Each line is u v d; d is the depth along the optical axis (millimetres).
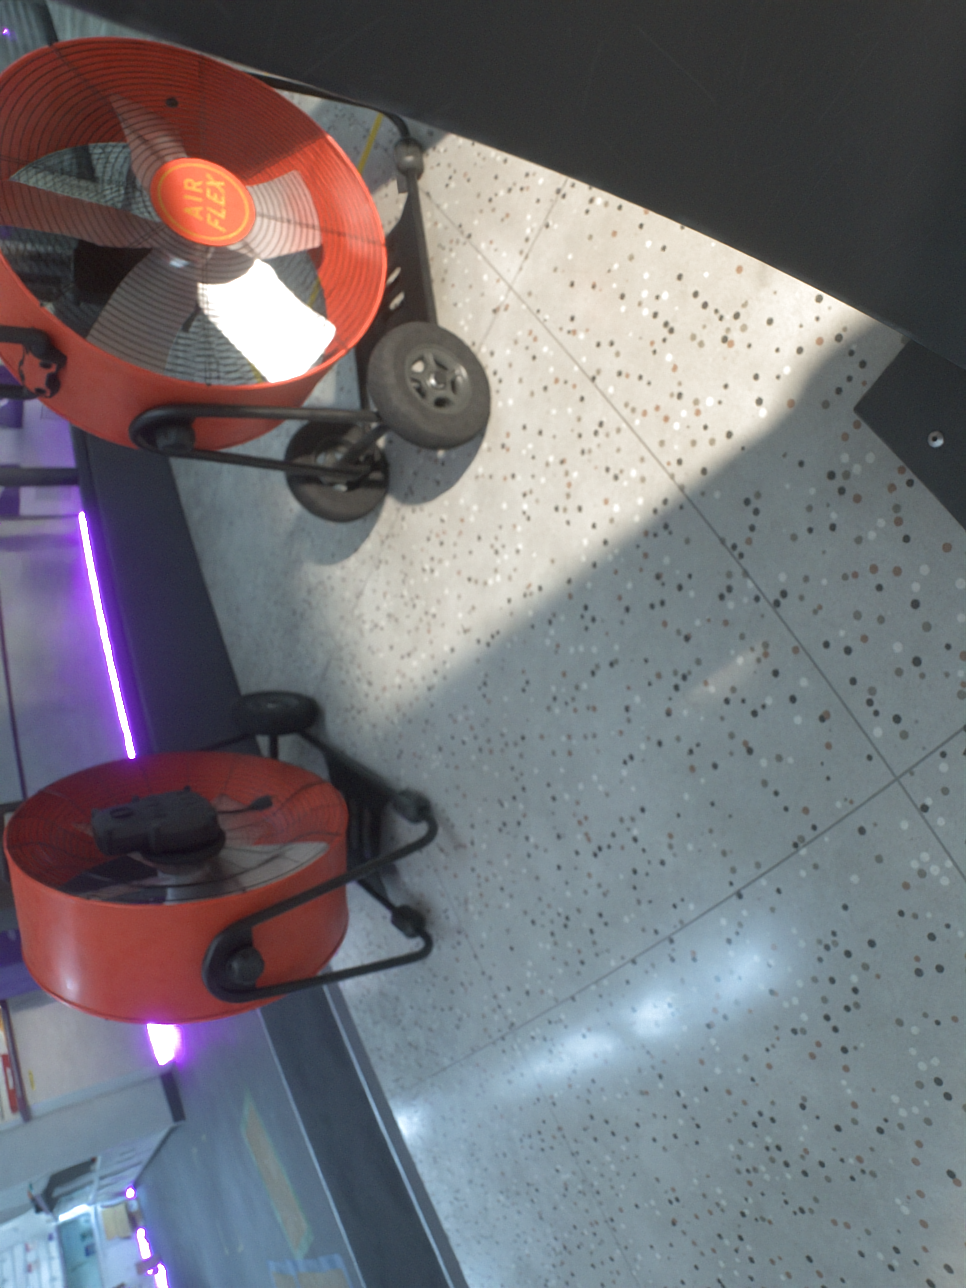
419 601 1429
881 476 723
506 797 1267
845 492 757
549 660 1153
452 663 1359
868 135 268
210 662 2306
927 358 656
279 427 1902
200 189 1036
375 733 1613
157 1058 4002
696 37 207
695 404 899
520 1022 1292
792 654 827
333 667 1748
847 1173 791
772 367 809
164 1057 4086
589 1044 1149
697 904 960
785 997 857
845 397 744
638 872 1041
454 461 1304
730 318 844
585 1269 1202
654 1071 1039
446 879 1441
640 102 220
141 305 1069
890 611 730
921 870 718
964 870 681
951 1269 696
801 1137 841
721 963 933
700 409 894
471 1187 1492
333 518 1398
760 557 849
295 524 1859
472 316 1230
